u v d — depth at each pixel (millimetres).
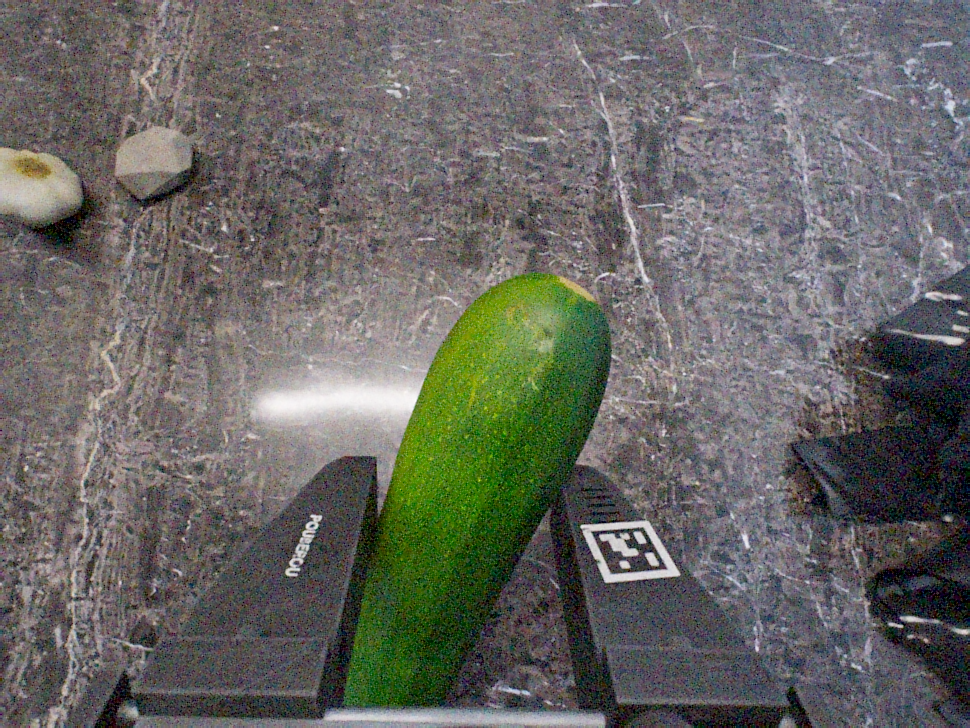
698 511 321
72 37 391
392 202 365
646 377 340
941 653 289
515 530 174
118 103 379
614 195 371
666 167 377
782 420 336
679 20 408
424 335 343
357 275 352
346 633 148
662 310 351
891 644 306
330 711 124
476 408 160
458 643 187
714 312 352
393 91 386
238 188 365
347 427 328
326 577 148
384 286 351
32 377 331
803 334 350
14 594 301
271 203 363
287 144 374
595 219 366
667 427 333
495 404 158
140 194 350
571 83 392
